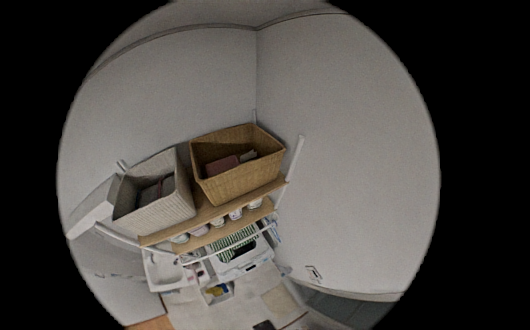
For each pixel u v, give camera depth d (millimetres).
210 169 466
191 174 514
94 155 186
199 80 312
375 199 171
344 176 256
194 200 423
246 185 395
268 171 401
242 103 476
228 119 506
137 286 677
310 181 399
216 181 305
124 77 125
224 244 948
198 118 429
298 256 699
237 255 1309
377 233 164
